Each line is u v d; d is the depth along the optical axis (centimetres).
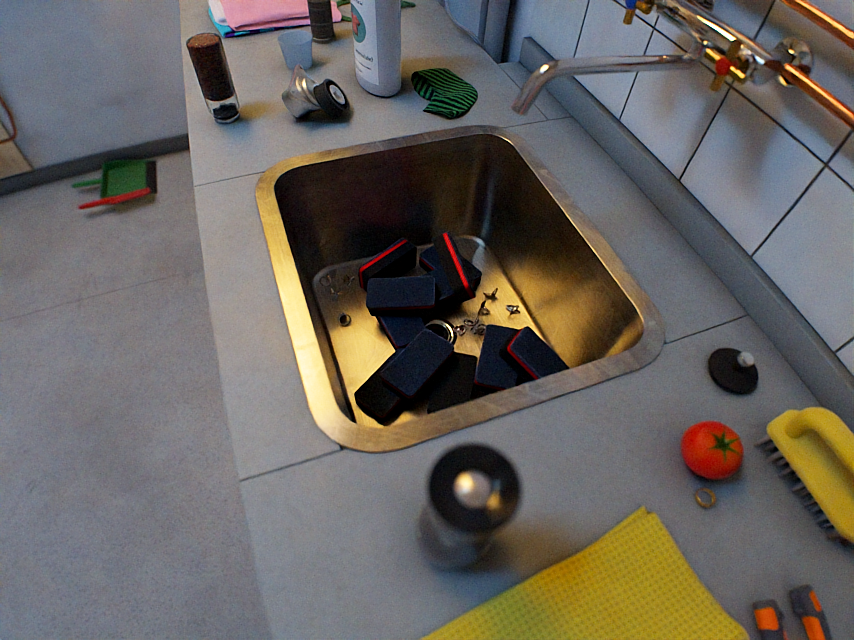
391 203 82.1
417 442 47.3
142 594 112.0
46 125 177.5
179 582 114.5
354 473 45.5
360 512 43.5
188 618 109.9
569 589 40.0
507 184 80.5
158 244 178.1
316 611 38.6
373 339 80.4
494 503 27.6
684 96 59.3
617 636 38.0
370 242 87.7
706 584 40.8
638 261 62.8
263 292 57.1
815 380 51.6
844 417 48.9
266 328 54.3
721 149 56.7
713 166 58.6
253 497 43.7
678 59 48.8
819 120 43.9
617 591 40.1
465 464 28.8
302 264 80.7
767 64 41.7
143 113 190.7
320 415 48.4
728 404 51.4
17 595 107.6
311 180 72.9
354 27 74.9
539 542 42.7
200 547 119.8
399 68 79.1
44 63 158.6
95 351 150.7
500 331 75.5
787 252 52.2
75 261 171.7
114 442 134.1
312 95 73.1
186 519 123.6
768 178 51.8
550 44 82.4
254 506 43.3
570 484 45.8
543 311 80.0
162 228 182.8
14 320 155.6
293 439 47.1
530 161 73.2
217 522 123.8
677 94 60.3
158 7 160.3
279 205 69.1
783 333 54.3
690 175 62.7
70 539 117.7
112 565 115.2
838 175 44.2
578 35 74.7
